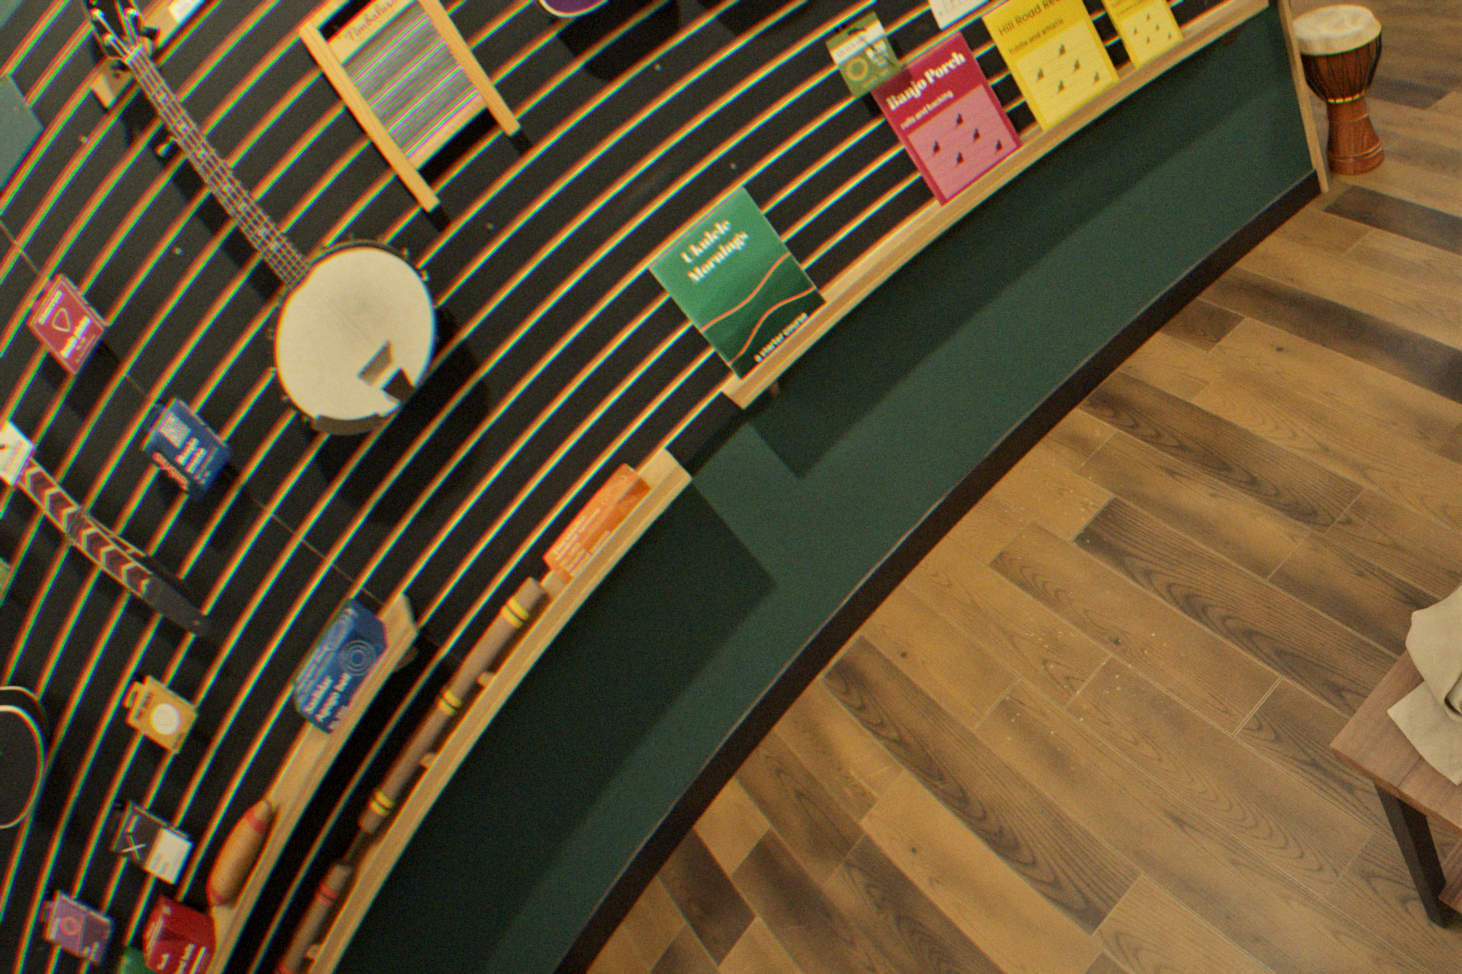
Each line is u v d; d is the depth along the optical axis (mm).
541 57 952
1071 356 2344
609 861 1772
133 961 669
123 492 579
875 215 1668
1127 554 2169
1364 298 2506
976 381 2133
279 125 616
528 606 1315
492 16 840
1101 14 1822
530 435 1263
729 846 1914
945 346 2007
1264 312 2524
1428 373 2340
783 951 1780
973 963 1738
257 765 935
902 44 1499
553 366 1247
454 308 1036
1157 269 2430
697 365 1503
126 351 514
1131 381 2452
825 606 2060
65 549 493
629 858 1821
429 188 882
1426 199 2707
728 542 1758
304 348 771
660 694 1753
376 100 735
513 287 1115
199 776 826
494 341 1127
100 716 604
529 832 1557
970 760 1954
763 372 1550
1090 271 2248
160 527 662
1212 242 2542
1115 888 1787
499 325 1123
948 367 2044
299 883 1056
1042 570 2177
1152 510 2224
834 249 1632
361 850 1163
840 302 1618
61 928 507
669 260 1340
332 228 780
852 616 2128
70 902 533
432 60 781
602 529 1383
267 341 752
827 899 1829
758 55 1278
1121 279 2346
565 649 1507
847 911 1812
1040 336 2226
